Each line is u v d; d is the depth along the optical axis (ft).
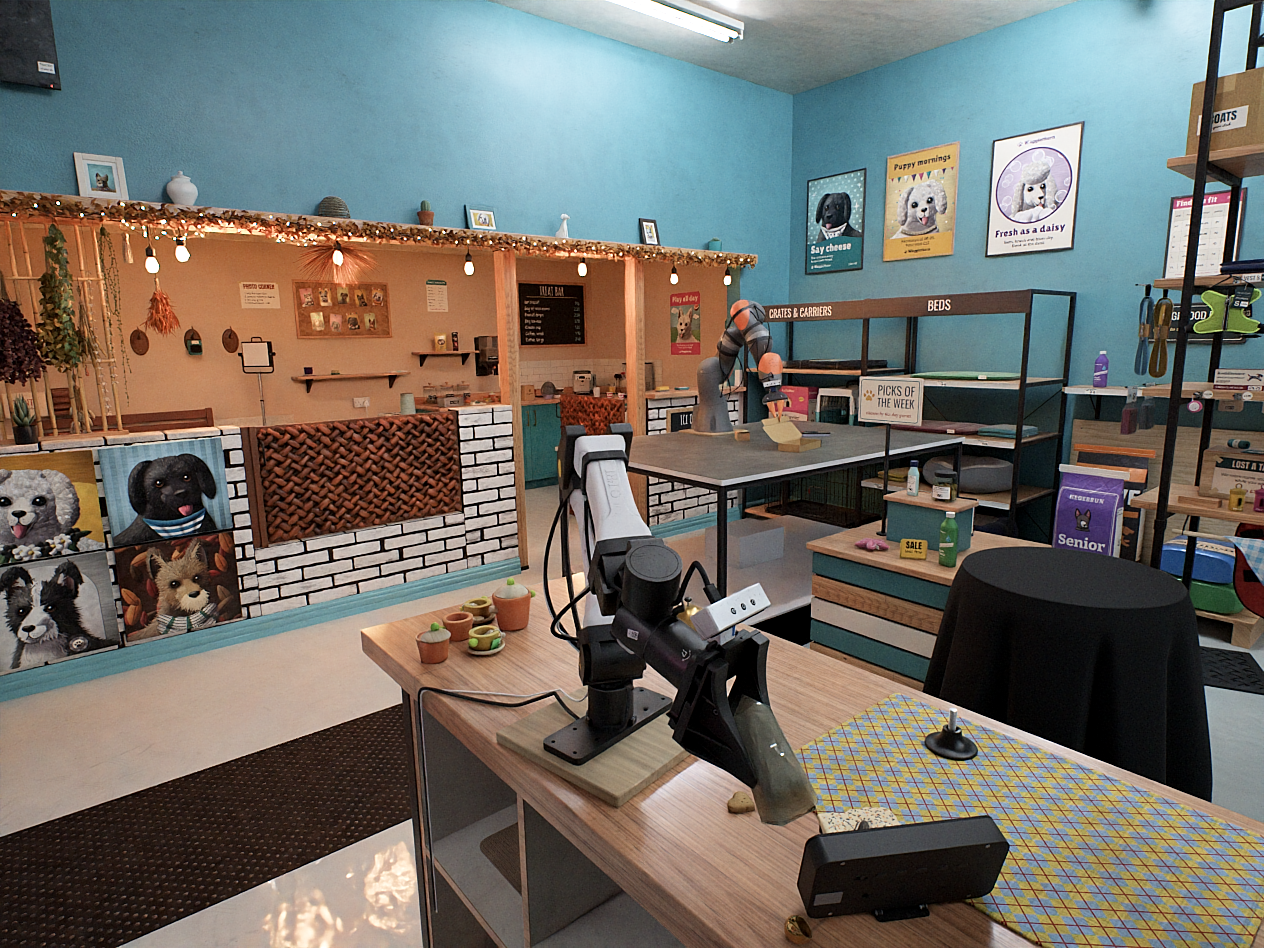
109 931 6.045
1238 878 2.330
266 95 11.224
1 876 6.696
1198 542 11.844
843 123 17.784
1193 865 2.392
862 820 2.465
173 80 10.448
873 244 17.580
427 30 12.658
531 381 25.402
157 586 11.089
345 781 8.105
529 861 3.558
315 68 11.612
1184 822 2.604
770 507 18.782
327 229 11.527
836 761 3.029
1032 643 6.449
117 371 17.849
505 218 14.081
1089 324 14.200
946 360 16.539
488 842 4.680
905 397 10.034
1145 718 6.145
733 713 2.407
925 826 2.193
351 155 12.134
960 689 6.998
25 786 8.101
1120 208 13.549
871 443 12.648
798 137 18.840
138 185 10.351
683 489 18.162
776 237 19.112
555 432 24.202
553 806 2.862
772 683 3.744
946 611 7.507
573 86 14.654
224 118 10.911
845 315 16.136
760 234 18.708
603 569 2.631
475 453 14.354
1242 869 2.369
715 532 13.367
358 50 11.986
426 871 4.716
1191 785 6.428
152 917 6.192
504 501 14.897
